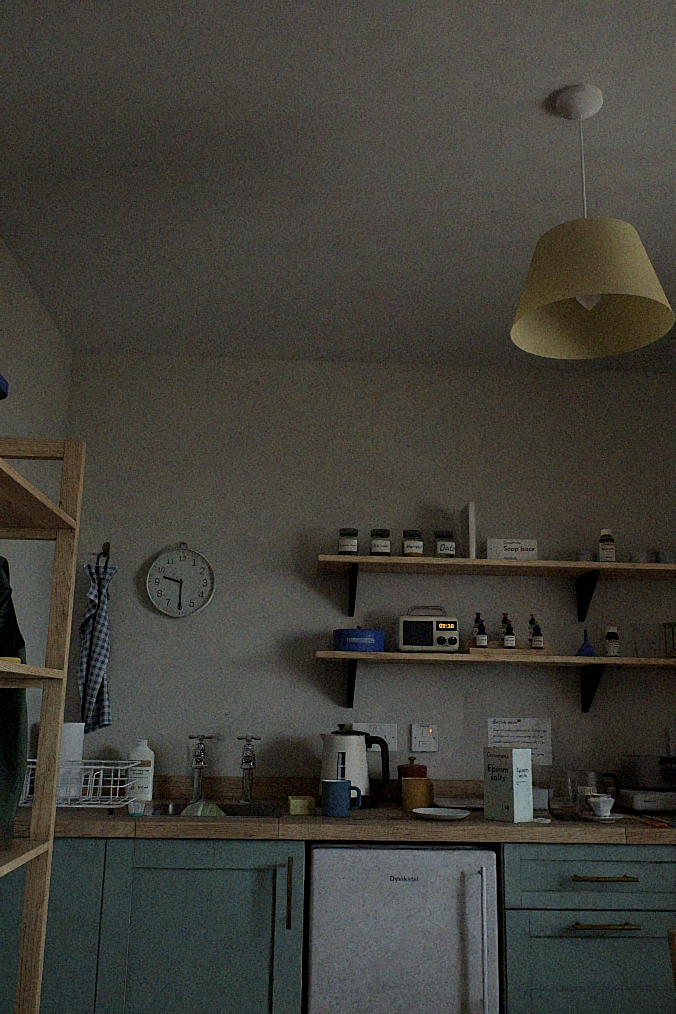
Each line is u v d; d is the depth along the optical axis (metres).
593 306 1.704
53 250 2.444
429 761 2.899
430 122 1.883
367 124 1.893
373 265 2.494
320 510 3.067
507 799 2.395
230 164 2.042
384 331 2.928
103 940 2.203
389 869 2.274
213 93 1.806
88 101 1.837
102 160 2.035
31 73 1.758
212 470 3.081
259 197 2.172
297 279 2.584
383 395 3.170
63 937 2.200
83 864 2.239
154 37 1.658
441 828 2.278
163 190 2.150
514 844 2.296
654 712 2.967
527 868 2.293
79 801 2.482
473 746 2.916
